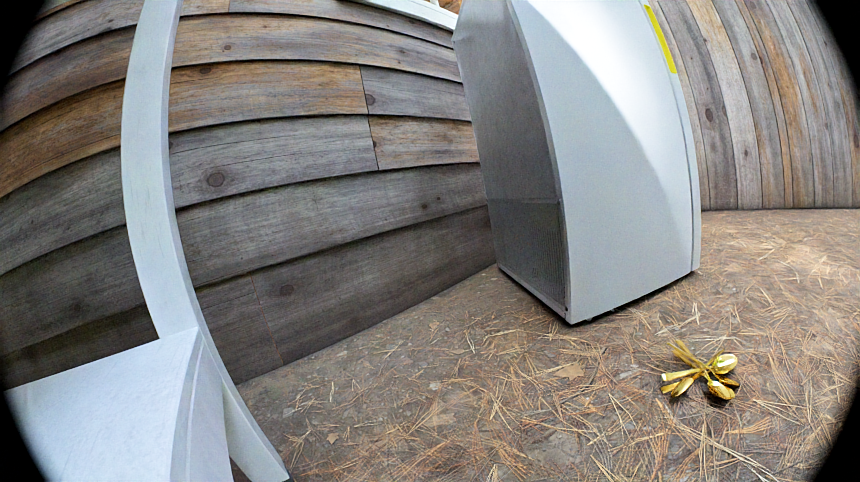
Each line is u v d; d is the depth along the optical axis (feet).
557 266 1.564
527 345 1.479
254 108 1.545
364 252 2.199
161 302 0.494
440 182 2.772
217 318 1.405
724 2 1.433
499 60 1.629
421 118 2.620
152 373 0.301
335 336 1.982
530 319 1.779
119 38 0.658
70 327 0.576
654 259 1.463
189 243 1.297
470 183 3.086
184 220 1.276
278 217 1.726
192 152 1.284
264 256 1.647
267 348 1.619
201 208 1.358
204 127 1.330
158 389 0.255
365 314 2.172
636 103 1.296
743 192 2.532
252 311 1.579
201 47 1.179
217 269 1.419
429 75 2.681
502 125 1.952
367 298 2.195
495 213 2.678
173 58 1.045
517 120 1.667
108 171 0.850
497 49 1.595
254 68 1.510
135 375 0.282
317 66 1.858
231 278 1.498
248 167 1.562
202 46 1.183
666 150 1.357
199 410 0.303
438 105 2.757
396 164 2.394
